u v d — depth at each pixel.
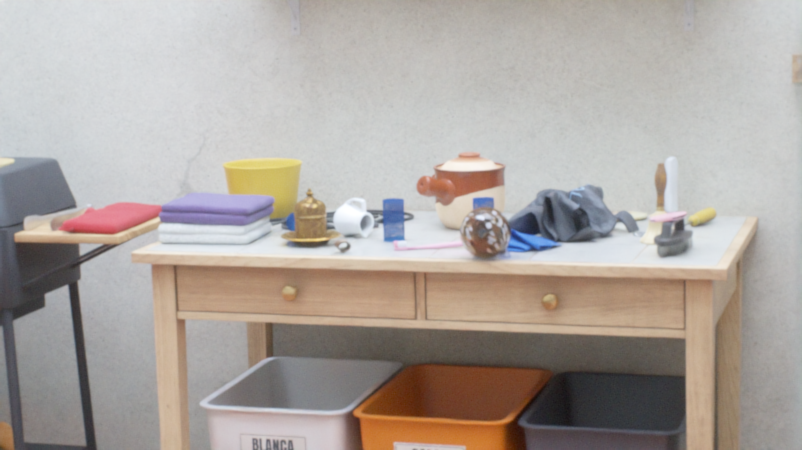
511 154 4.079
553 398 3.874
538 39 4.020
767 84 3.896
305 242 3.688
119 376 4.446
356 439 3.833
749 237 3.760
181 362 3.756
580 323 3.488
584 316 3.483
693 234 3.722
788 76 3.881
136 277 4.390
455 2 4.059
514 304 3.519
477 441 3.634
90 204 4.189
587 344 4.101
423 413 4.110
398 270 3.536
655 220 3.491
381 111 4.149
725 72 3.917
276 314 3.667
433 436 3.659
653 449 3.525
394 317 3.592
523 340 4.142
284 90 4.206
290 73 4.196
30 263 4.017
